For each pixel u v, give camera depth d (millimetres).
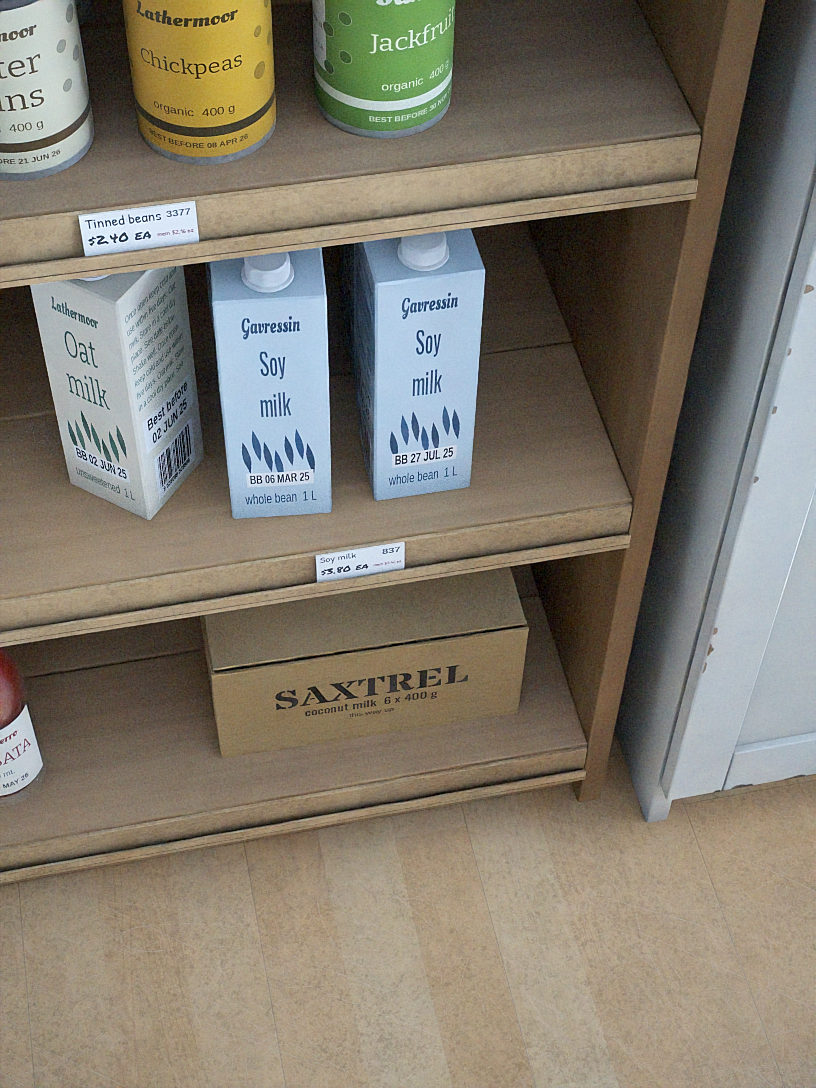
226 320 1051
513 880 1496
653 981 1439
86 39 1010
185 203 924
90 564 1173
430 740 1466
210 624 1378
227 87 906
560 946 1458
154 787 1433
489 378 1288
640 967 1447
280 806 1433
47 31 871
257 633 1373
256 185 933
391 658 1384
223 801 1425
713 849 1518
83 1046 1396
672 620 1358
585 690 1448
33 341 1305
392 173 942
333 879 1493
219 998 1424
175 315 1107
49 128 911
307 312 1052
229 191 931
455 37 1018
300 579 1201
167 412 1149
